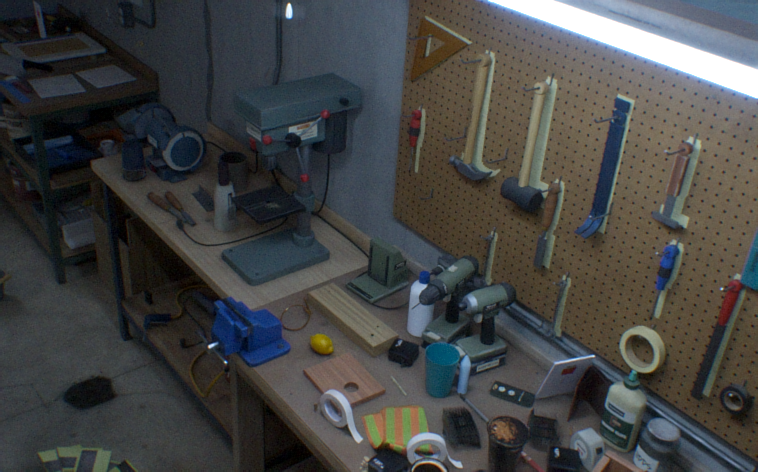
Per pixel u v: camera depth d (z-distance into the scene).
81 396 3.288
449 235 2.364
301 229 2.671
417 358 2.211
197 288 3.621
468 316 2.386
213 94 3.357
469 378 2.155
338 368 2.131
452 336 2.208
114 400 3.281
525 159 1.972
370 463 1.837
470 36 2.075
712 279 1.715
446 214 2.348
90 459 2.818
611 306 1.955
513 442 1.795
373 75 2.477
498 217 2.180
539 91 1.886
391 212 2.601
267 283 2.552
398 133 2.459
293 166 3.007
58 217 4.154
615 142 1.797
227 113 3.306
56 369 3.414
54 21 4.251
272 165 2.469
